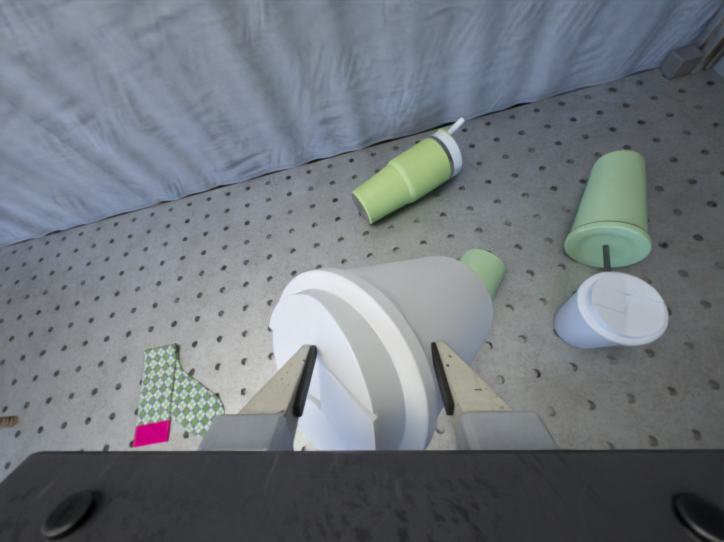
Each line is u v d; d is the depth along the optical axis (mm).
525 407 394
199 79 476
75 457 54
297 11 416
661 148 510
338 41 454
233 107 526
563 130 565
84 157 567
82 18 386
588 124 560
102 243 687
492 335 439
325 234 574
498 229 507
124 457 53
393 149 637
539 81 570
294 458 51
